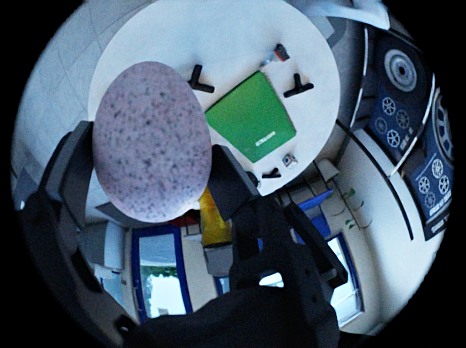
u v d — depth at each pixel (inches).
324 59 7.92
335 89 10.41
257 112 10.98
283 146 15.50
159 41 5.50
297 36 6.47
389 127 23.38
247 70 8.52
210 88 8.60
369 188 39.67
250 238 2.34
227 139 12.53
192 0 3.72
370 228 38.48
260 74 8.49
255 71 8.66
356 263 35.85
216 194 2.79
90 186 38.01
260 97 9.96
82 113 19.30
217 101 9.96
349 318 17.08
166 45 5.88
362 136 38.64
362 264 33.82
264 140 13.56
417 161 10.59
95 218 58.53
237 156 15.16
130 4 6.60
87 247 48.80
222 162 2.74
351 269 36.45
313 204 47.94
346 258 41.69
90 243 50.87
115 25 9.02
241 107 10.37
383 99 21.81
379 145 29.74
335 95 10.99
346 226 49.33
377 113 27.01
